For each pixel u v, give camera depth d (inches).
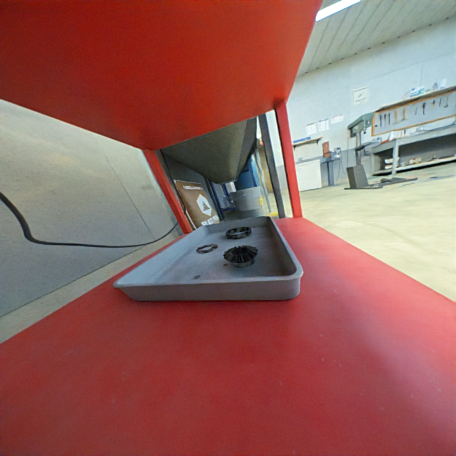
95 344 5.83
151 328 6.06
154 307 7.35
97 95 9.96
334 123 124.82
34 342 6.62
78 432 3.43
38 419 3.82
